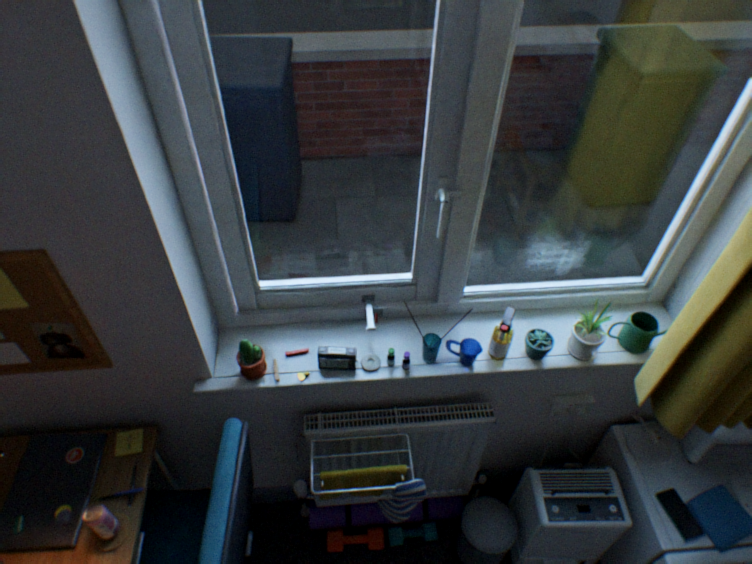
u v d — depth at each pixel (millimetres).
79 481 1543
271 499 2242
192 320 1406
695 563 1649
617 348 1673
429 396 1773
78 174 1054
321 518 2133
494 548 1895
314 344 1673
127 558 1430
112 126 986
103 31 934
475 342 1683
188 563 1679
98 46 910
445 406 1752
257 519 2217
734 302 1203
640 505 1789
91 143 1007
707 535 1699
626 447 1897
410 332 1707
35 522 1467
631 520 1851
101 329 1395
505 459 2180
